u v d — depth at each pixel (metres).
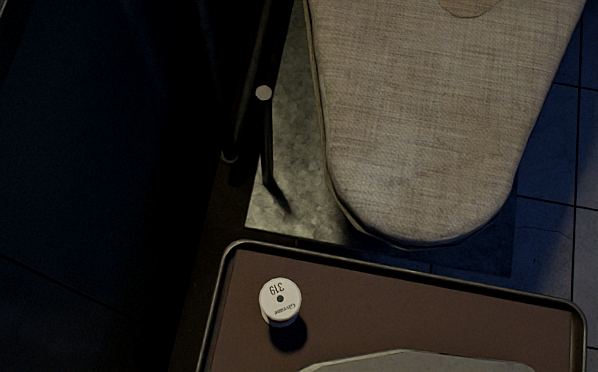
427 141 0.520
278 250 0.504
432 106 0.532
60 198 0.598
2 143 0.471
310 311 0.489
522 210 1.470
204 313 1.369
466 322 0.490
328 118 0.529
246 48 1.594
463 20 0.561
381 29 0.556
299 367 0.475
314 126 0.858
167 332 1.248
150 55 0.798
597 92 1.581
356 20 0.558
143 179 0.872
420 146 0.519
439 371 0.429
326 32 0.553
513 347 0.484
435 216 0.499
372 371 0.428
